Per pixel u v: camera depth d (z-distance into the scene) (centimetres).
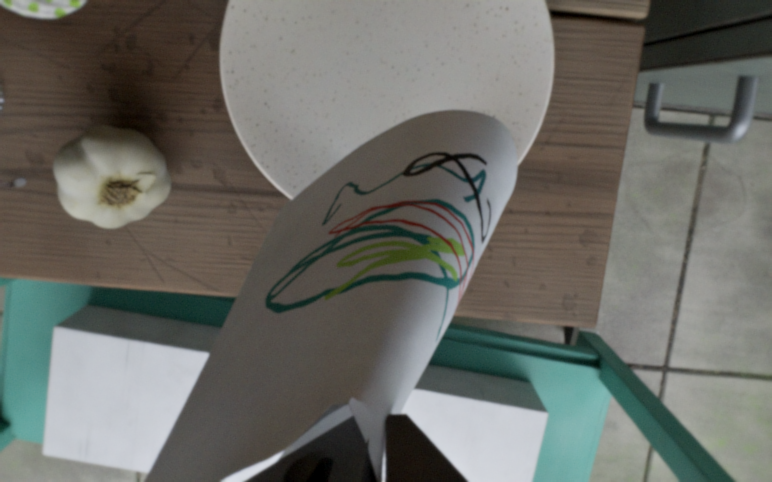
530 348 102.2
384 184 19.6
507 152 22.7
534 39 29.7
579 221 32.9
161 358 90.1
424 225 17.0
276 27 30.2
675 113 115.6
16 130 31.9
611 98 31.8
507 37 30.2
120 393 91.0
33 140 32.0
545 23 29.4
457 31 30.5
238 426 13.7
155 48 31.2
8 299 100.2
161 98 31.7
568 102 31.8
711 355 124.5
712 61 35.3
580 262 33.4
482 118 22.9
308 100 31.0
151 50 31.2
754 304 122.6
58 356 89.9
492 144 22.0
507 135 23.2
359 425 11.2
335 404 11.1
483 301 33.7
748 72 37.7
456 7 30.3
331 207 21.1
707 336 123.7
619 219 119.2
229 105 29.9
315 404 12.2
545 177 32.5
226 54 29.5
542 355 102.4
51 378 90.6
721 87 51.7
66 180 28.5
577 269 33.4
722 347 124.2
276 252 22.2
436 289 15.5
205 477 13.1
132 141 28.9
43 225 32.8
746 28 32.2
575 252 33.3
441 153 20.4
